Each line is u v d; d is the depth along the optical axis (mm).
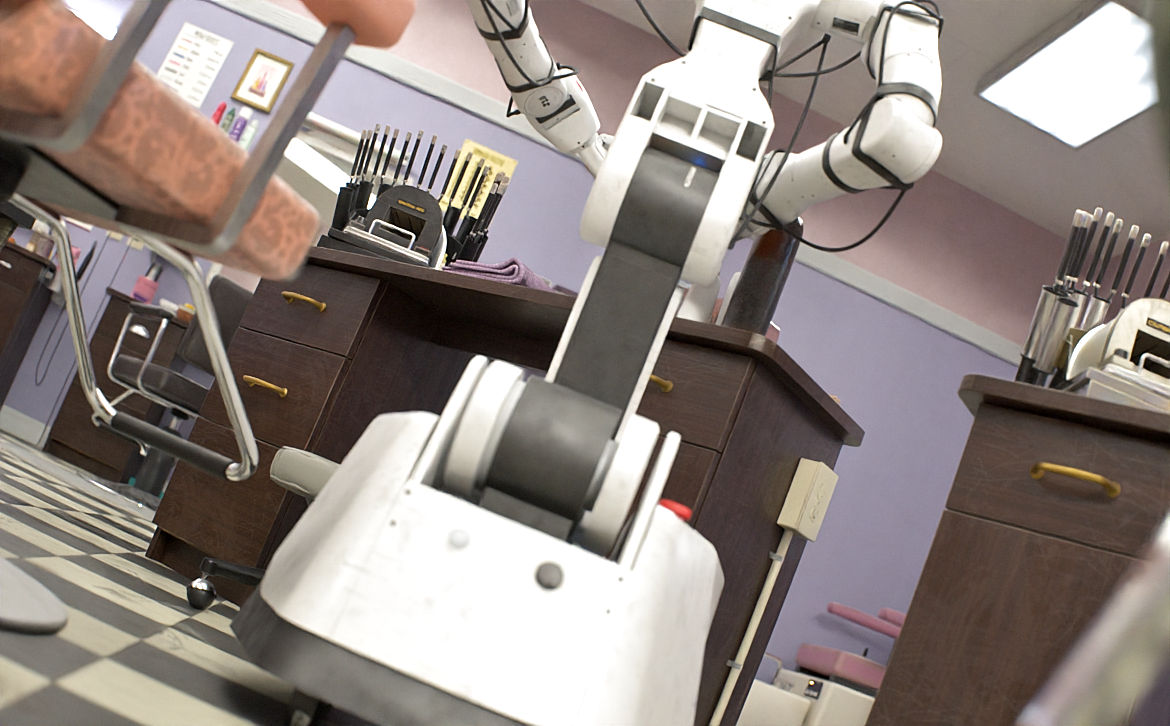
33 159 1192
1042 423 1658
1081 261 1913
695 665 1444
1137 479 1555
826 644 6360
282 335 2604
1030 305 6852
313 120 6189
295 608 1239
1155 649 336
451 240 2936
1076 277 1919
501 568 1276
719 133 1787
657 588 1303
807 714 5470
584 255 6422
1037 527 1605
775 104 6738
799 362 6549
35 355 5849
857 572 6444
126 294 5975
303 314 2593
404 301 2566
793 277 6611
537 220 6404
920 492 6571
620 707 1232
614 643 1254
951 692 1580
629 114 1710
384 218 2752
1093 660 343
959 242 6823
